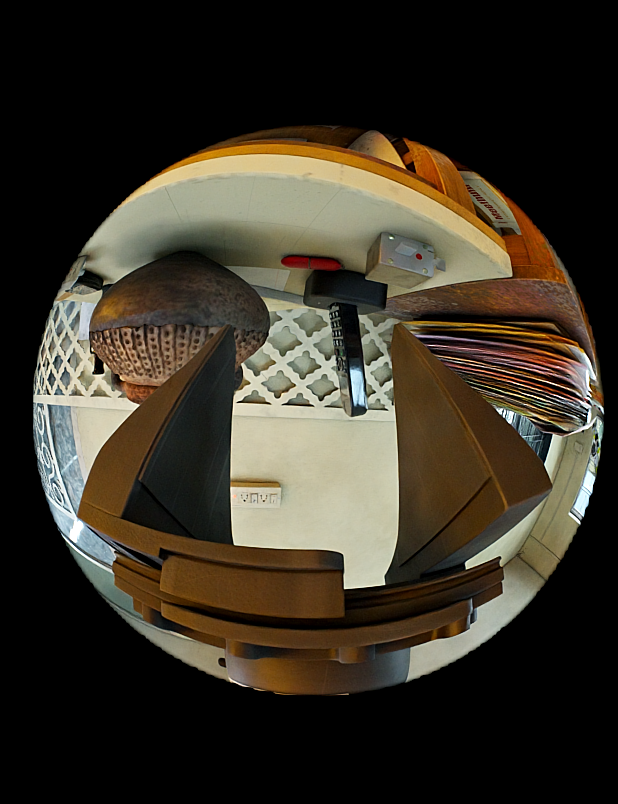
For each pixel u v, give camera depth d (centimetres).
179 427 5.7
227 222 14.8
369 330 78.1
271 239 18.9
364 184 9.9
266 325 23.2
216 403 8.1
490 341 34.4
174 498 5.3
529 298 19.9
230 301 17.6
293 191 10.7
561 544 129.0
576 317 13.6
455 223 11.9
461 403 5.7
